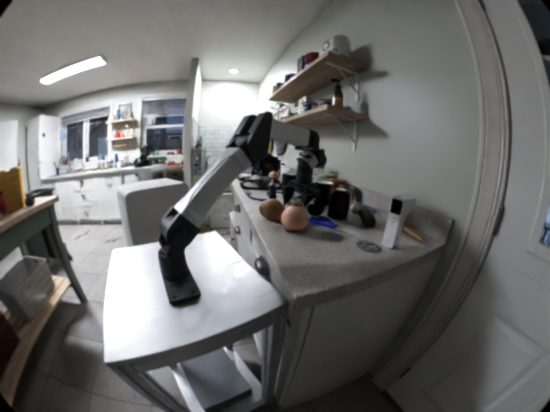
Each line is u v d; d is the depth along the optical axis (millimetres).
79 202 1984
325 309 330
